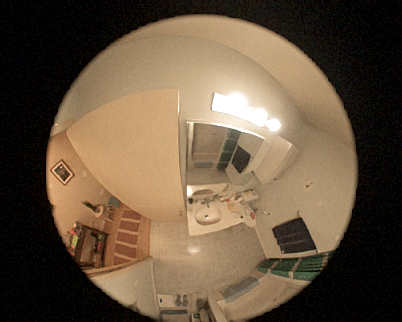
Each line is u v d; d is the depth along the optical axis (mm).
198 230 772
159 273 523
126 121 170
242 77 225
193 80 239
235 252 995
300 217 460
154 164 330
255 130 508
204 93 301
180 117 379
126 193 471
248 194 1236
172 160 339
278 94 263
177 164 360
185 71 194
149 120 199
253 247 1027
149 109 173
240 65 166
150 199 573
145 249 809
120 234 800
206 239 1227
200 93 298
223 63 168
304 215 428
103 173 282
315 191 344
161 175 393
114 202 1116
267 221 1104
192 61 155
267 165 740
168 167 363
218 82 257
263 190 1353
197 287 419
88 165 196
